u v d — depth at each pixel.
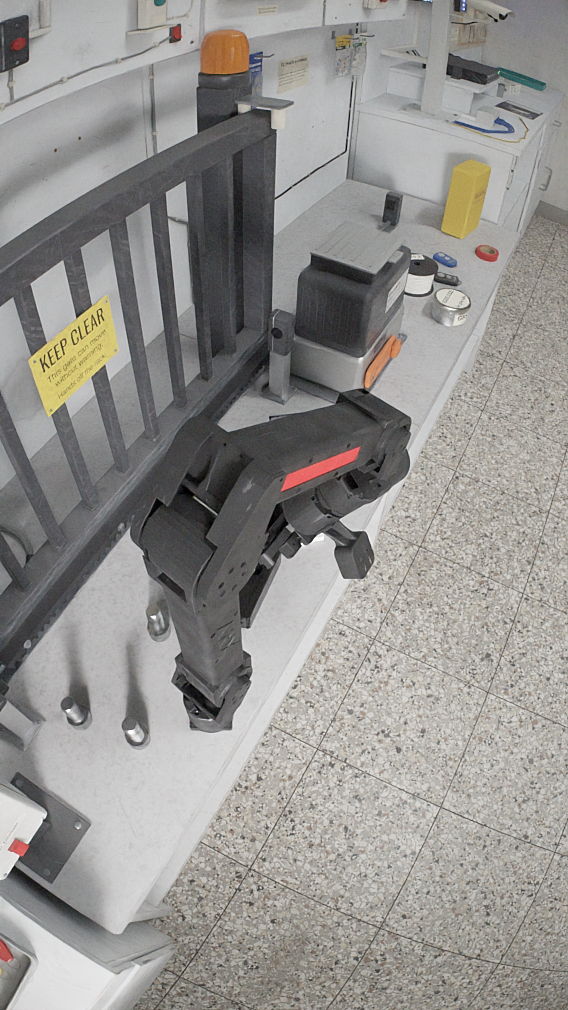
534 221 2.773
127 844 0.646
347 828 1.162
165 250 0.703
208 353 0.927
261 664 0.795
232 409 1.062
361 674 1.366
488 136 1.398
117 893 0.608
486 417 1.871
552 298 2.327
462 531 1.610
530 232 2.685
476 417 1.868
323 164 1.477
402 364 1.158
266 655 0.802
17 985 0.431
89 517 0.807
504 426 1.853
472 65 1.544
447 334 1.225
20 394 0.888
